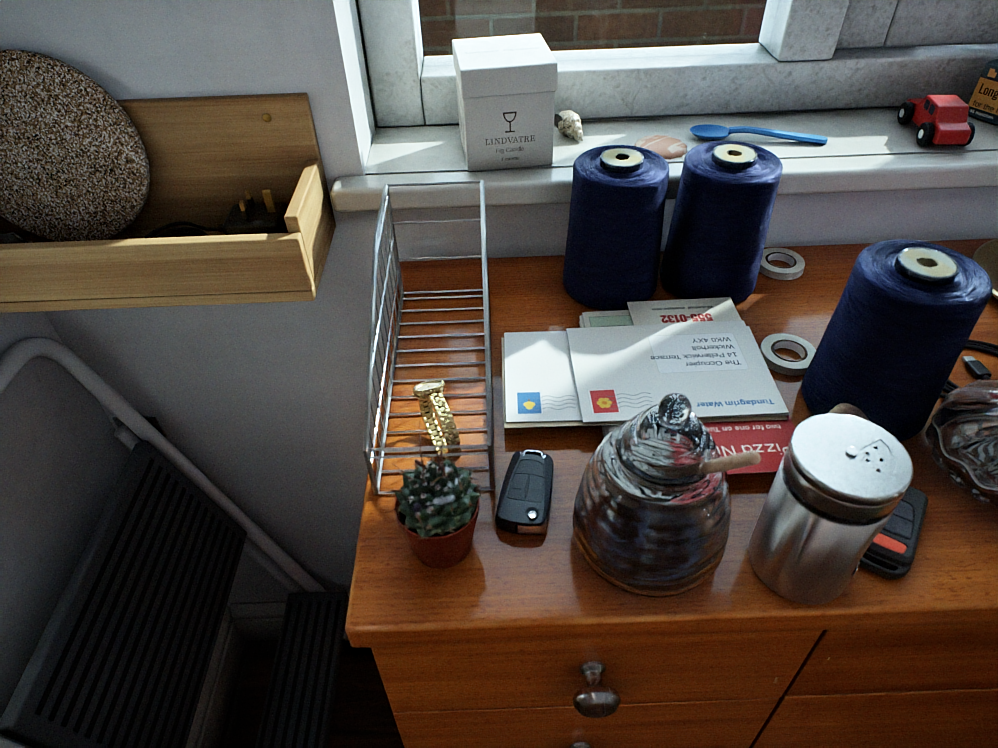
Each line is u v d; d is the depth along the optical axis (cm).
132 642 75.6
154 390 87.9
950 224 74.1
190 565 87.3
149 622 78.6
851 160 67.2
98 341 82.2
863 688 53.9
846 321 48.9
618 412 52.7
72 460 83.1
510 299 67.2
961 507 47.5
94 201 65.8
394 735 117.9
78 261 58.7
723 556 45.2
